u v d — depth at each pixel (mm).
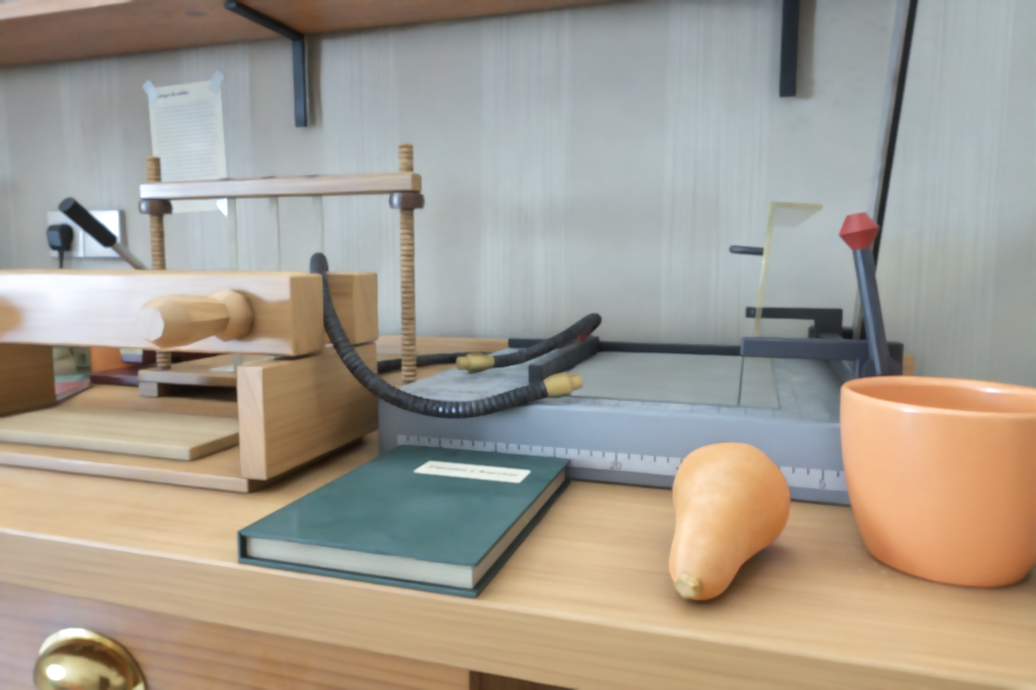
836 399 621
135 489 571
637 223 1022
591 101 1023
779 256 969
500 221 1083
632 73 1002
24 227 1369
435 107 1095
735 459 427
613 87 1012
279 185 863
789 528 489
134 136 1270
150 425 682
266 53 1173
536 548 455
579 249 1051
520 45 1046
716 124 976
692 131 986
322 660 493
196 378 921
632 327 1039
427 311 1134
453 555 394
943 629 356
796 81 941
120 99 1270
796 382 704
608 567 427
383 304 1156
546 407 594
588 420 584
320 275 606
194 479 573
